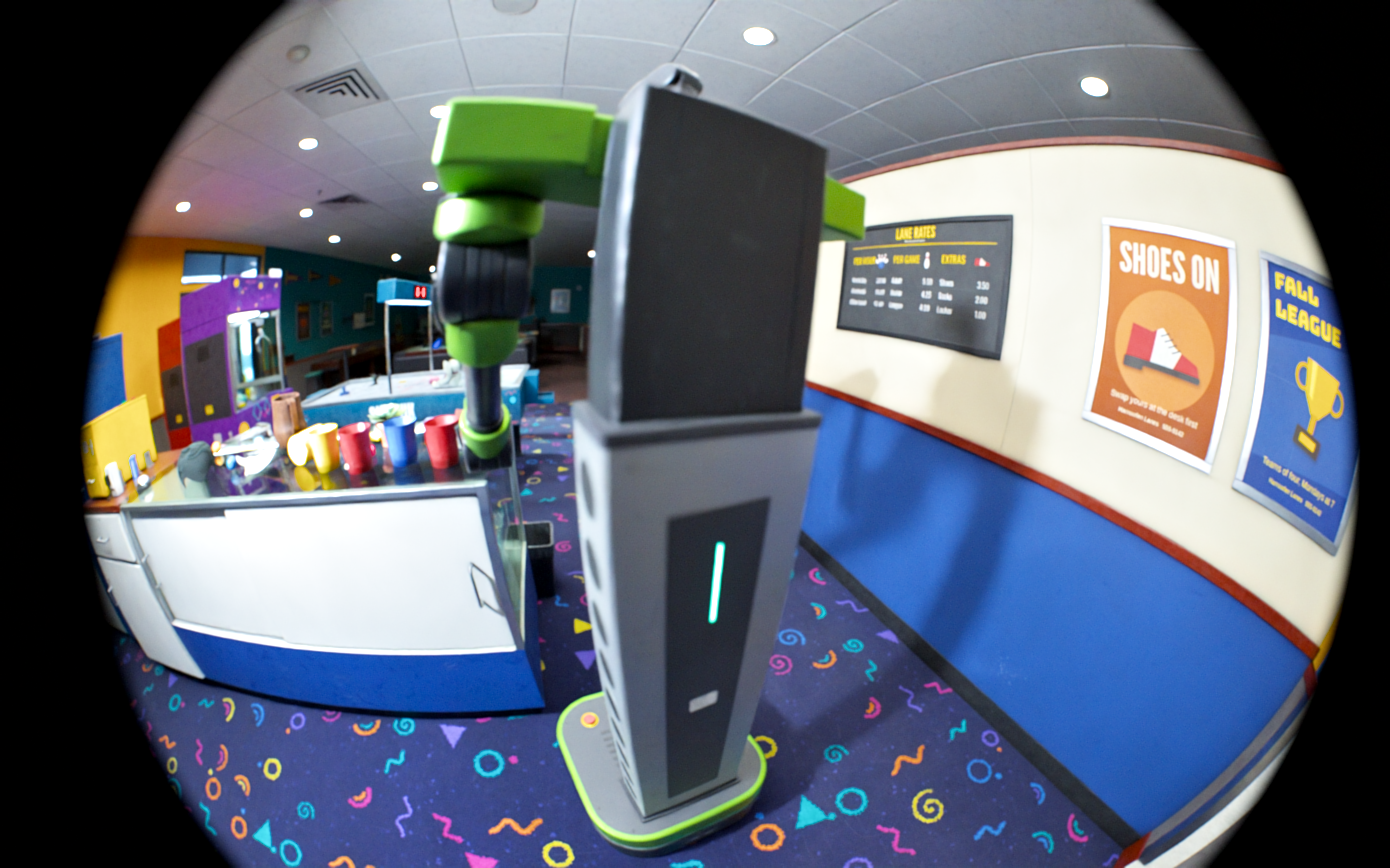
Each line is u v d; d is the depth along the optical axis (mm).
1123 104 531
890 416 1605
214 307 998
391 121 1325
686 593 416
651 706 466
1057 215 752
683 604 420
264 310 1605
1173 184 328
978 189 995
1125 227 543
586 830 716
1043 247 840
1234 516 351
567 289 11586
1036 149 715
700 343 341
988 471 1180
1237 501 345
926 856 615
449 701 882
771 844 729
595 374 363
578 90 1653
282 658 580
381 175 2114
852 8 797
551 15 846
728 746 640
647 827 605
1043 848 482
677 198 278
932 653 1387
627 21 1000
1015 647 1028
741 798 702
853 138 2184
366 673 735
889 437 1636
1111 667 662
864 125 1942
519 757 898
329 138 1106
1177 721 369
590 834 706
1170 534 553
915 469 1508
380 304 7012
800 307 384
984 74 952
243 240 1707
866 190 1521
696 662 473
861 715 1190
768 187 314
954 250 1171
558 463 3199
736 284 337
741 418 381
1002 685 1048
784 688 1325
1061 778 686
